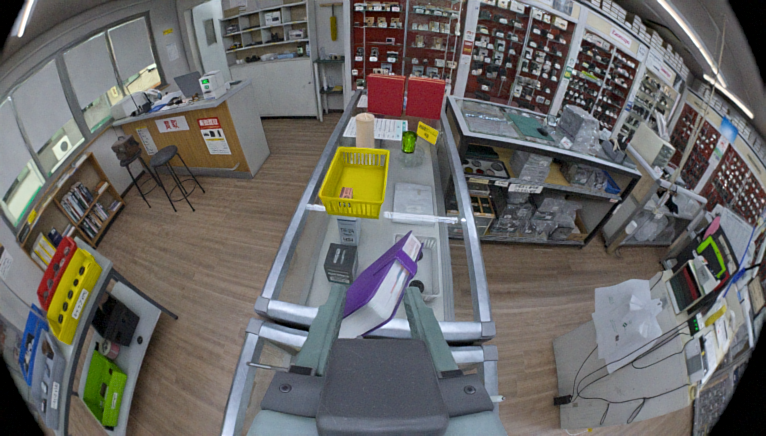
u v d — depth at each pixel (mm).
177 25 2189
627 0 1008
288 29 2384
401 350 64
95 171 1496
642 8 900
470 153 1418
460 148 1163
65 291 452
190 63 2737
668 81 1387
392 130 1103
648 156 1158
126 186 2044
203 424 734
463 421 51
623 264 1505
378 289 171
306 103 3014
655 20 890
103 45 1130
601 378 632
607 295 784
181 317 1195
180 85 1574
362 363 58
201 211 1907
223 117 1744
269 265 1572
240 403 333
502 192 1594
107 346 666
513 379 1023
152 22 1709
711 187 1209
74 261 560
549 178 1317
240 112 1876
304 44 2621
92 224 1416
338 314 140
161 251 1549
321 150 2613
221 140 1925
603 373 635
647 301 517
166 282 1359
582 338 893
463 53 2159
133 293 1061
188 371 949
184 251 1581
